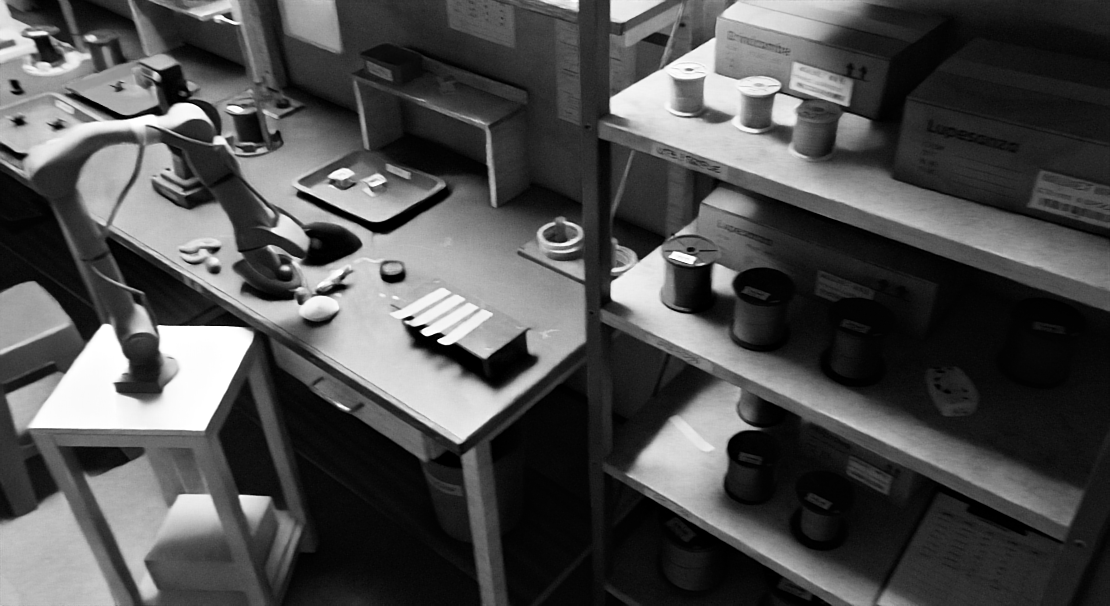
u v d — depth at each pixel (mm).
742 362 1552
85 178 2412
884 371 1515
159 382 1832
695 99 1449
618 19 1595
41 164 1559
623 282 1739
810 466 1879
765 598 2075
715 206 1716
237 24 2294
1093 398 1464
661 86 1551
